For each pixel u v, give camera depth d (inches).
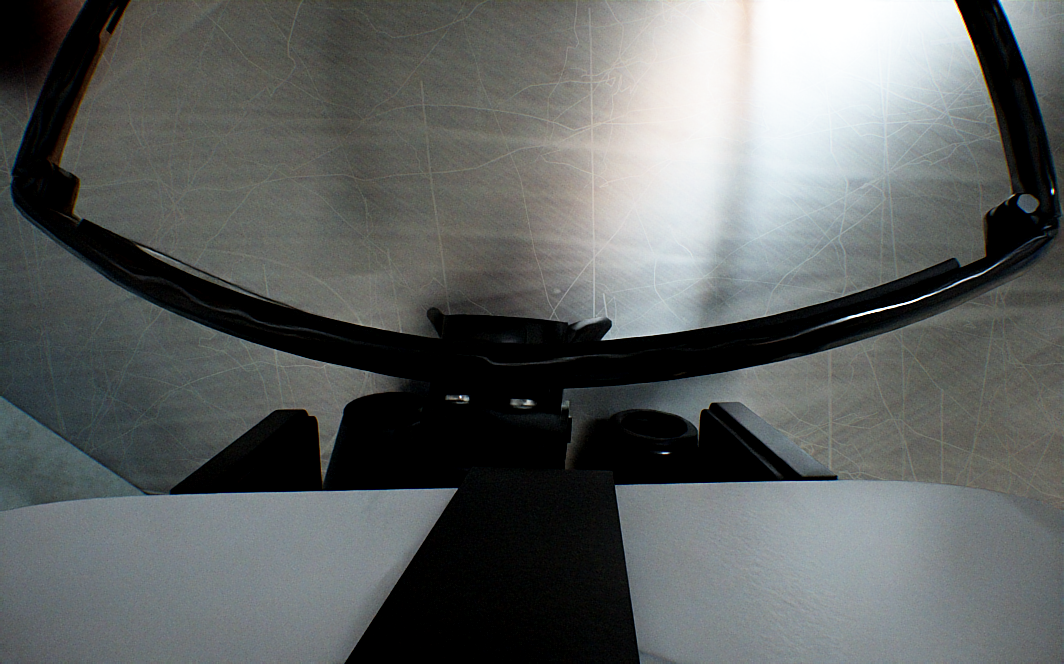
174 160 5.76
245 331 3.16
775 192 5.29
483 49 5.32
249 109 5.61
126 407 6.28
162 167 5.79
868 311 2.91
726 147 5.26
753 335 2.94
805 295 5.42
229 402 6.15
